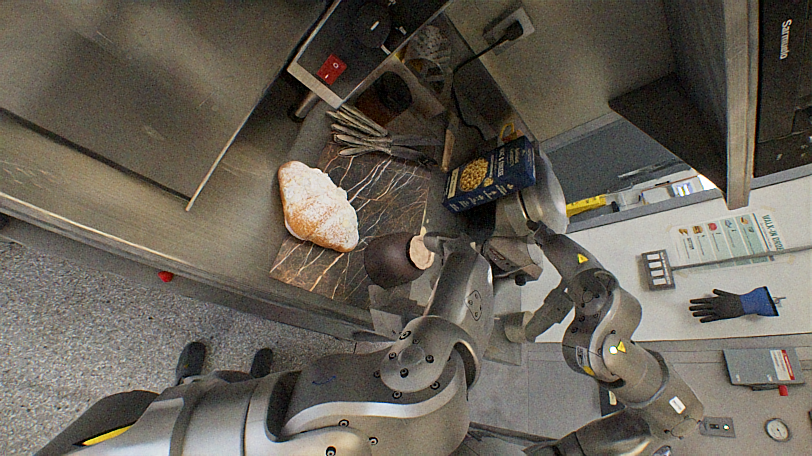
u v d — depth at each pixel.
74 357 0.709
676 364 1.225
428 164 0.632
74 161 0.239
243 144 0.363
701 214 1.415
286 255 0.370
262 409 0.131
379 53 0.300
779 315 1.056
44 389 0.647
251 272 0.335
